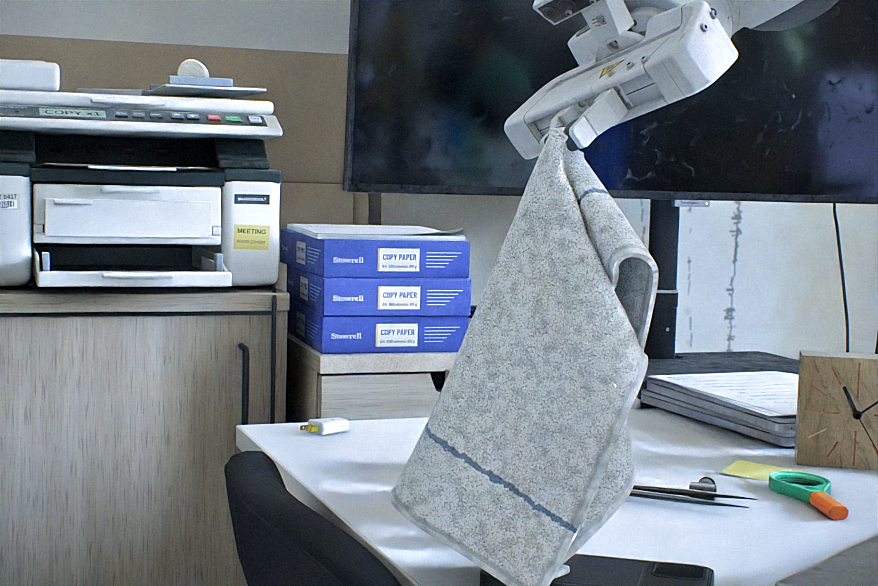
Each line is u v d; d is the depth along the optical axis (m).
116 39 2.269
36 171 1.775
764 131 2.233
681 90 0.939
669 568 1.034
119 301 1.792
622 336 0.927
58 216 1.783
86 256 2.027
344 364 1.825
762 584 1.029
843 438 1.454
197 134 1.835
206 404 1.856
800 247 2.713
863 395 1.446
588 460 0.937
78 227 1.793
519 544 0.963
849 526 1.211
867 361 1.443
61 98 1.809
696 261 2.636
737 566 1.075
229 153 1.889
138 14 2.276
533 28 2.070
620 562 1.031
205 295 1.829
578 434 0.939
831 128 2.274
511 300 0.964
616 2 1.020
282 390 1.881
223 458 1.871
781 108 2.236
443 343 1.882
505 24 2.055
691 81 0.931
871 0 2.256
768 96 2.224
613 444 0.926
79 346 1.793
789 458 1.502
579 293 0.933
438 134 2.050
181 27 2.302
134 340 1.816
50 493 1.799
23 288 1.824
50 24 2.232
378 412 1.851
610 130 2.142
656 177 2.183
